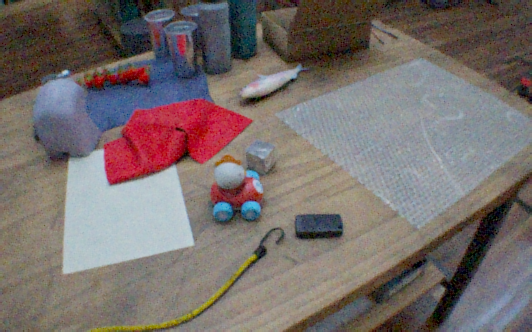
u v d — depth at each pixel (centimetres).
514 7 409.0
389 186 72.4
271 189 72.4
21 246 62.5
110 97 96.9
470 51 311.9
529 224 174.1
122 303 55.3
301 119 88.2
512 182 72.4
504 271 155.7
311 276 58.7
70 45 332.4
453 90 97.6
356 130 85.0
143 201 70.4
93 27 361.0
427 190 71.4
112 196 71.4
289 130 85.3
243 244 63.3
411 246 62.2
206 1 92.0
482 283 152.2
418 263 131.1
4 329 50.8
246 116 89.3
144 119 84.4
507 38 337.5
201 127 82.3
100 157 79.7
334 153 79.5
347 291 56.6
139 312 54.3
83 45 330.2
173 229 65.7
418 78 101.9
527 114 90.0
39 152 81.4
